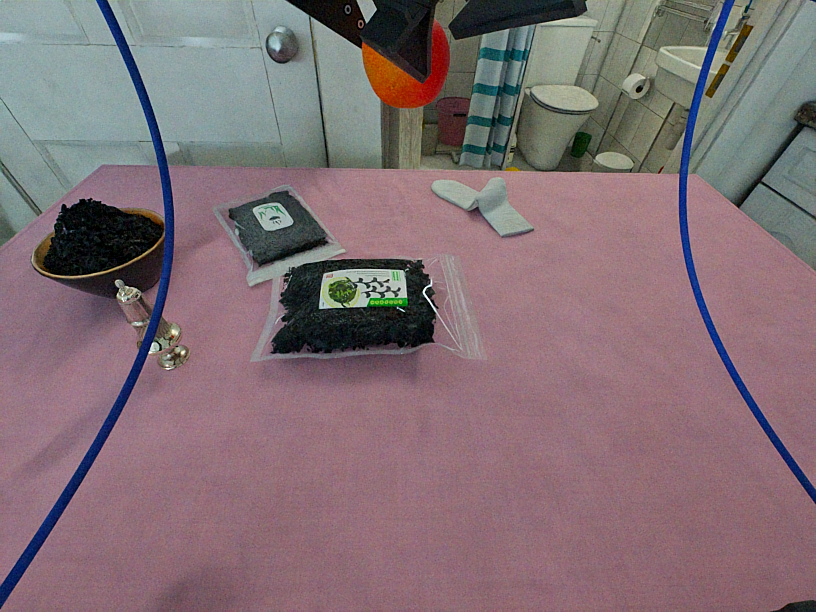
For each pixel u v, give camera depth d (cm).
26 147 85.7
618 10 236.7
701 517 33.8
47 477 34.8
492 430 39.1
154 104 80.0
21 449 36.5
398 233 63.8
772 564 31.4
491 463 36.7
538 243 62.8
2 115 80.5
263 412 39.9
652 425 40.0
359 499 34.1
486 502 34.2
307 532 32.2
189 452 36.7
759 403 42.2
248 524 32.5
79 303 50.5
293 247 58.2
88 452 15.1
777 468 37.1
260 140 86.4
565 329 49.3
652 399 42.2
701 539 32.5
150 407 40.0
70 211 44.8
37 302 50.4
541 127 234.5
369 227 64.9
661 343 48.0
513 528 32.8
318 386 42.3
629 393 42.7
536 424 39.7
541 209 70.5
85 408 39.8
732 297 54.5
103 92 78.0
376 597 29.2
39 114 80.7
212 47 72.9
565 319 50.6
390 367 44.4
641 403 41.8
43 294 51.5
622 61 237.1
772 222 92.1
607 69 253.1
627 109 232.7
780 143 91.2
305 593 29.2
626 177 80.6
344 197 71.8
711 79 132.0
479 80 194.4
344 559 30.9
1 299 50.7
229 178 76.0
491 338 47.9
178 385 42.0
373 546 31.6
